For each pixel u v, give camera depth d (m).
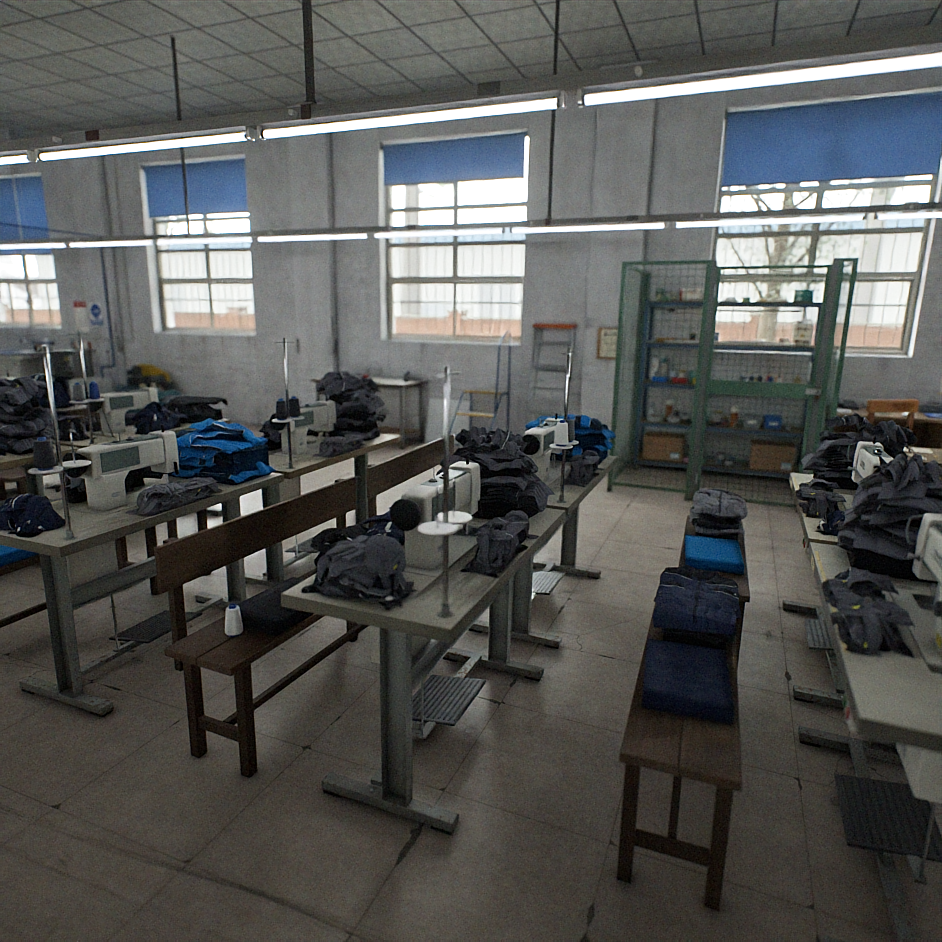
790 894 1.818
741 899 1.799
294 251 8.305
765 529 4.992
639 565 4.213
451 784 2.213
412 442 8.180
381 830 2.012
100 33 6.011
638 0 5.188
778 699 2.748
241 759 2.224
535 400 7.604
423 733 2.308
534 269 7.298
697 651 2.138
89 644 3.101
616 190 6.692
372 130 7.700
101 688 2.743
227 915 1.724
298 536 4.647
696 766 1.654
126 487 2.941
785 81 1.855
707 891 1.760
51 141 2.922
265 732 2.471
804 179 6.199
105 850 1.925
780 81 1.858
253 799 2.131
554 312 7.310
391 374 8.265
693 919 1.736
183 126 2.637
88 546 2.367
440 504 2.126
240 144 8.428
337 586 1.906
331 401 4.089
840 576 1.997
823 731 2.467
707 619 2.163
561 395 7.472
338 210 8.083
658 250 6.765
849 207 4.292
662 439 6.784
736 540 3.229
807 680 2.898
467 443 2.765
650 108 6.422
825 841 2.005
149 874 1.845
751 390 5.382
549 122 6.923
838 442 3.205
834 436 3.288
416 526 1.997
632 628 3.351
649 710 1.886
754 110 6.324
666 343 6.535
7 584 3.761
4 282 10.882
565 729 2.519
